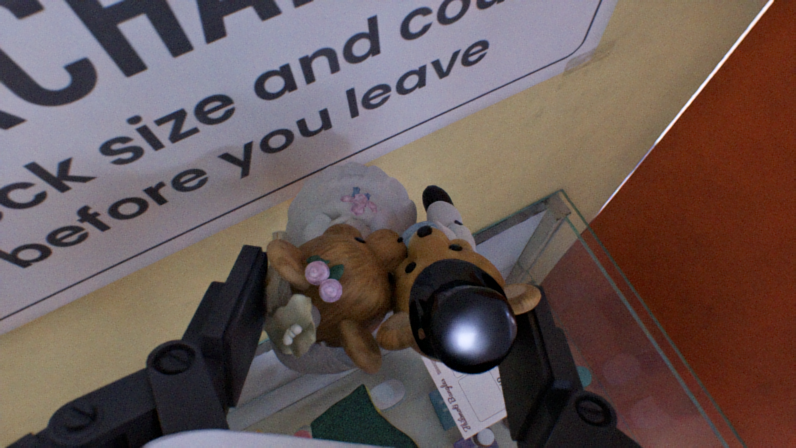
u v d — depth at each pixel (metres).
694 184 0.581
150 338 0.384
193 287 0.346
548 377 0.125
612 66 0.366
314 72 0.215
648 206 0.681
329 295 0.137
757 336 0.594
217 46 0.179
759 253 0.535
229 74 0.193
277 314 0.139
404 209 0.225
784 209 0.481
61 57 0.154
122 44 0.160
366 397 0.471
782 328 0.551
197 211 0.261
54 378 0.362
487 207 0.508
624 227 0.758
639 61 0.382
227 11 0.169
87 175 0.201
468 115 0.313
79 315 0.303
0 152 0.172
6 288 0.237
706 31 0.394
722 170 0.533
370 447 0.095
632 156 0.613
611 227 0.793
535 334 0.137
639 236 0.732
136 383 0.112
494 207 0.519
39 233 0.216
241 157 0.240
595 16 0.285
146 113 0.189
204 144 0.220
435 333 0.121
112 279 0.276
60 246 0.230
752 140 0.481
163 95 0.186
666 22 0.347
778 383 0.594
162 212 0.247
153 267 0.298
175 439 0.090
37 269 0.236
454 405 0.488
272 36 0.187
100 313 0.314
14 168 0.180
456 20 0.230
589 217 0.809
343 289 0.144
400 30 0.218
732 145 0.506
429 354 0.138
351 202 0.189
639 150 0.605
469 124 0.337
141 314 0.342
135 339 0.372
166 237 0.267
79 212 0.217
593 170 0.582
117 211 0.229
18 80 0.153
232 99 0.205
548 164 0.486
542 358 0.130
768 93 0.443
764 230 0.515
